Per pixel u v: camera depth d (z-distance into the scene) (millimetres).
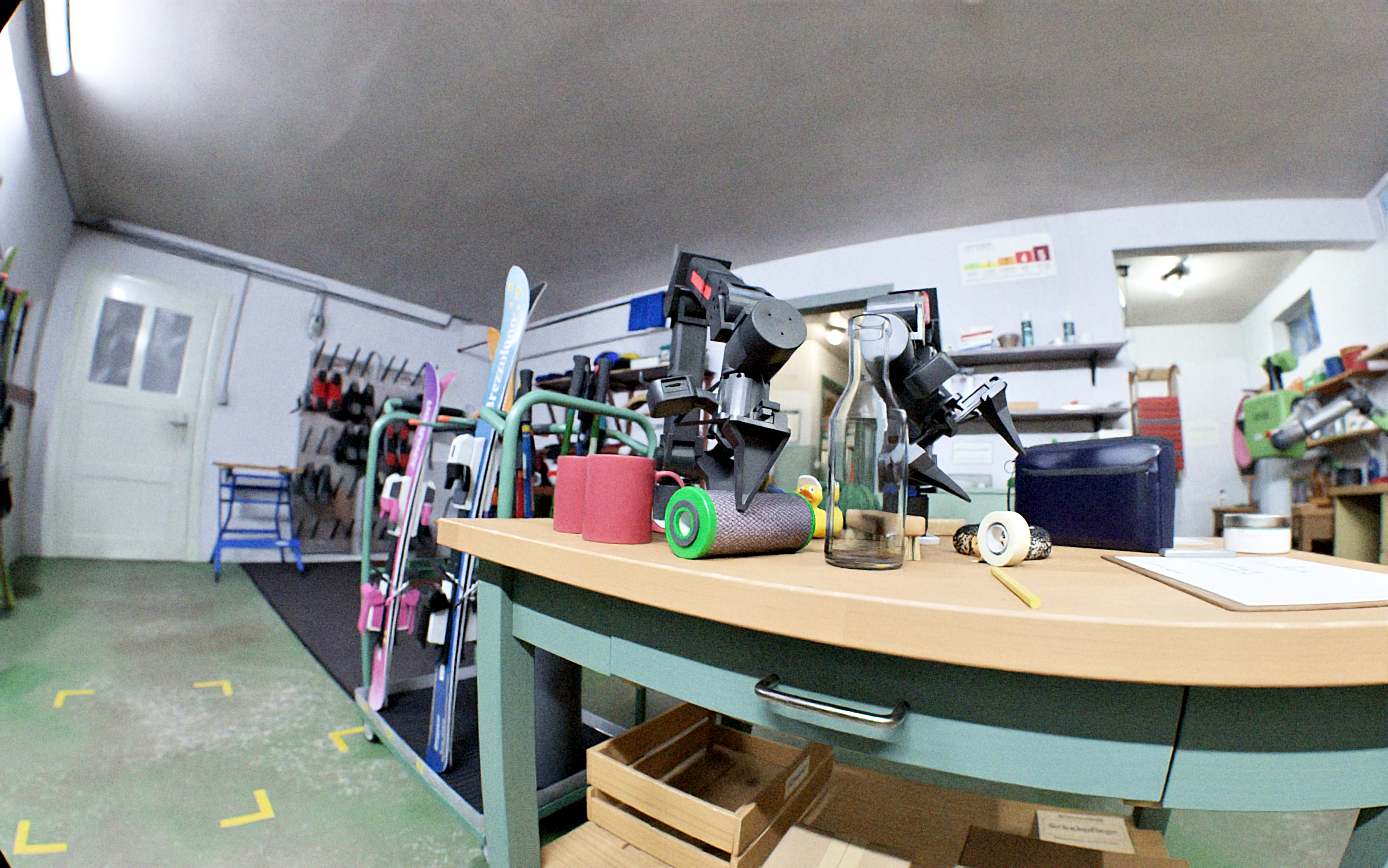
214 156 1633
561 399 890
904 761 318
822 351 4874
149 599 1601
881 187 2173
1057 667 232
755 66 1495
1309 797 156
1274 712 187
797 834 580
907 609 285
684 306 774
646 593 400
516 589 598
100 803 461
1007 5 1072
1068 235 2108
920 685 322
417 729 1020
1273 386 1510
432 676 1302
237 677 1226
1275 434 1273
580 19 1284
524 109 1713
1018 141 1681
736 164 2098
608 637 500
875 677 342
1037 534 474
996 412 501
